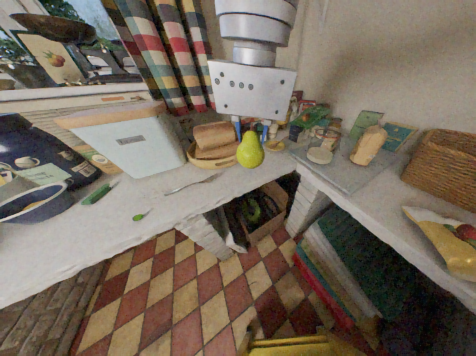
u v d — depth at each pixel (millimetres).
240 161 261
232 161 490
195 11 416
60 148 369
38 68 384
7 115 292
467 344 408
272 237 936
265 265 794
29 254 251
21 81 371
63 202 336
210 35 550
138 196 378
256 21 106
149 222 305
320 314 612
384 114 556
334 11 581
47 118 434
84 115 288
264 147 617
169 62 463
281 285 709
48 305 534
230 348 541
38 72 385
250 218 895
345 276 517
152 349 543
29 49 440
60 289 584
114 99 493
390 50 473
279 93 169
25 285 212
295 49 794
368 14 489
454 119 402
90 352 538
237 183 412
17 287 209
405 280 461
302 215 650
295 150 548
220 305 651
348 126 717
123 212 331
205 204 348
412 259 243
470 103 367
